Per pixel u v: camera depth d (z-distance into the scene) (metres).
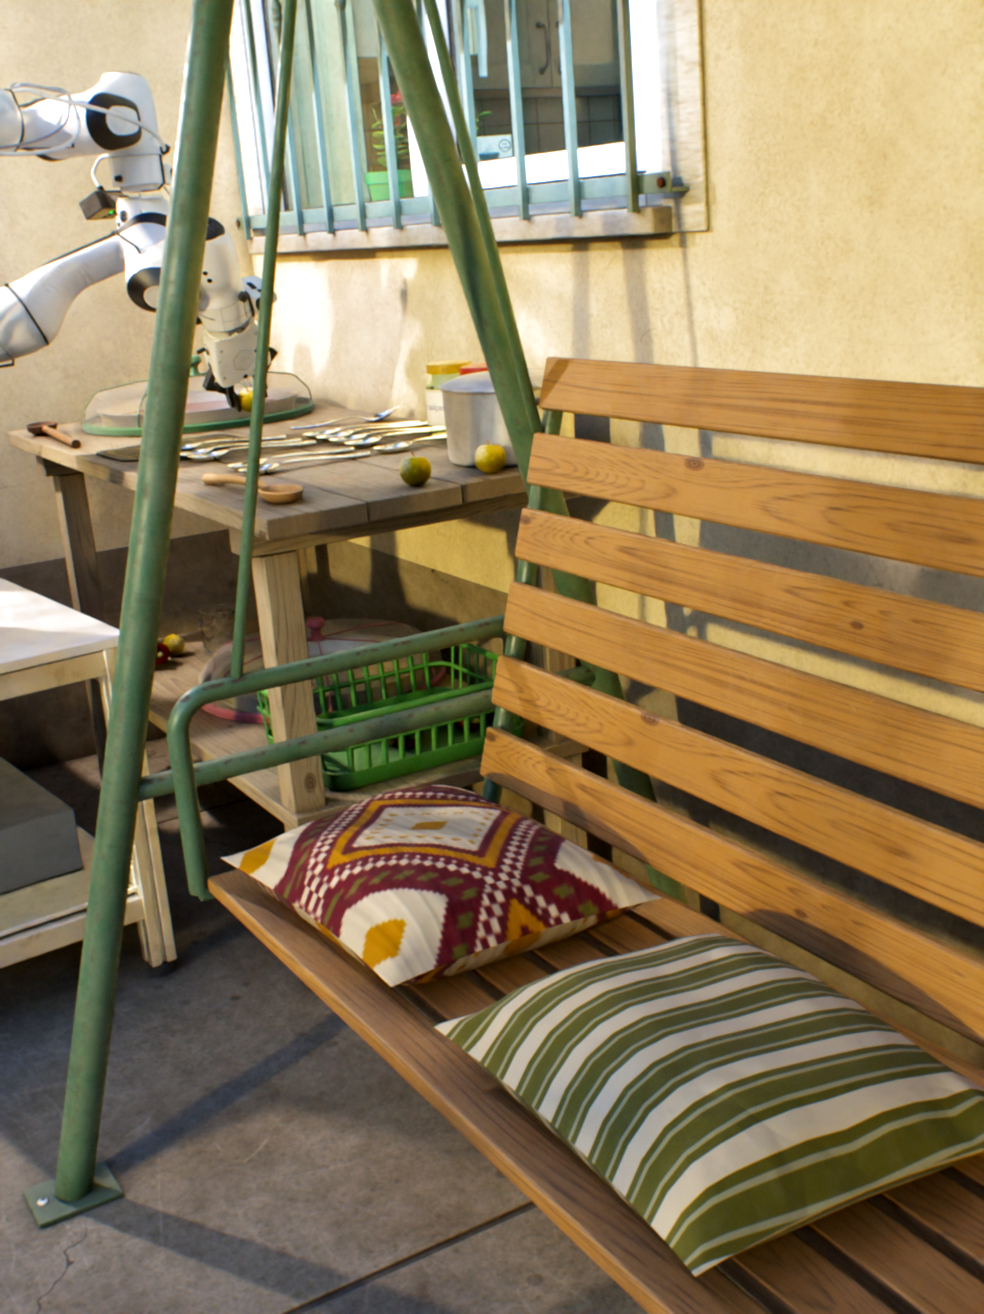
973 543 1.166
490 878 1.381
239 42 3.076
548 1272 1.585
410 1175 1.763
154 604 1.657
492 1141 1.111
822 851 1.284
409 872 1.376
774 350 1.881
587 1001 1.123
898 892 1.891
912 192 1.637
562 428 2.127
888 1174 0.988
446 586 2.794
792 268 1.823
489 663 2.710
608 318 2.174
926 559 1.205
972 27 1.525
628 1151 0.991
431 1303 1.552
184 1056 2.058
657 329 2.079
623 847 1.521
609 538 1.572
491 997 1.325
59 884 2.283
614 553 1.563
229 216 3.226
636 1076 1.028
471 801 1.560
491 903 1.361
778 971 1.159
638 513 2.210
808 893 1.295
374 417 2.739
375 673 2.751
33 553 3.157
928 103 1.593
